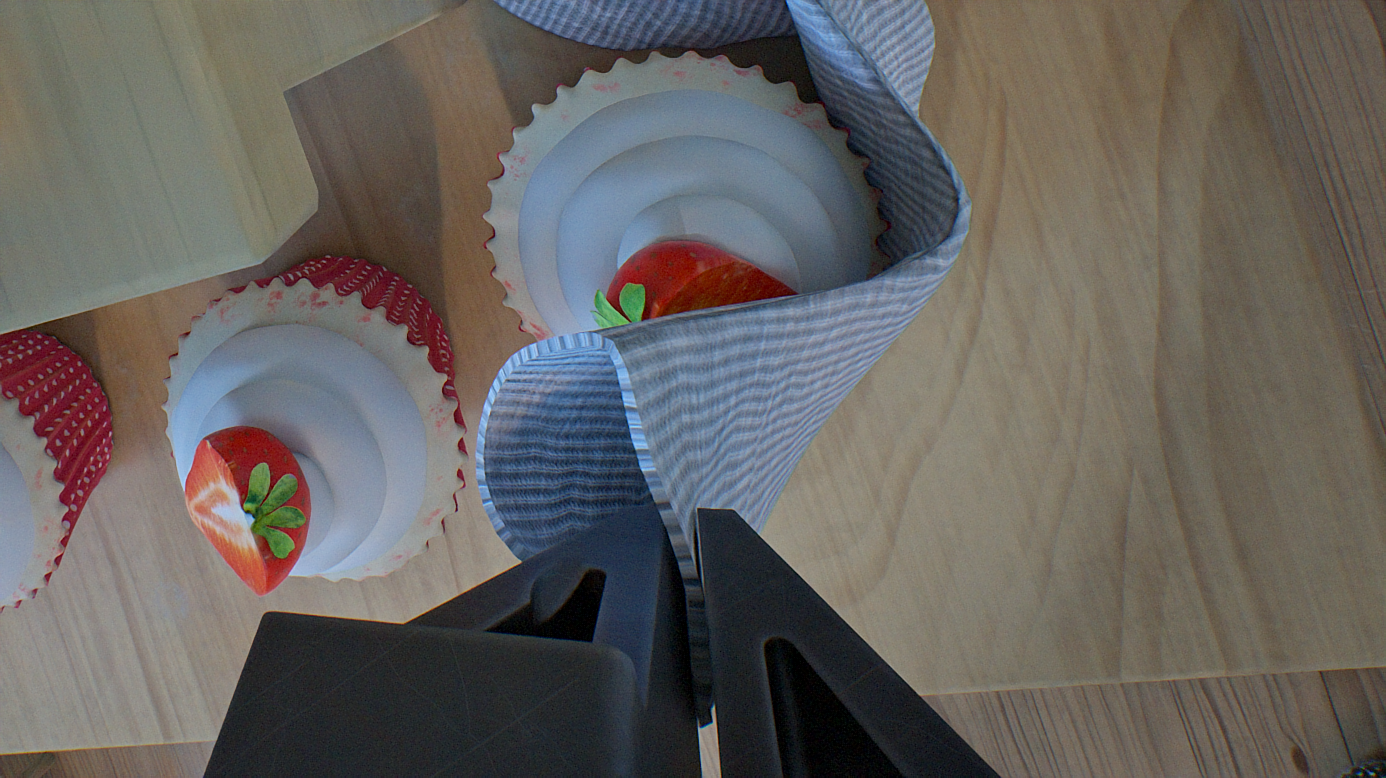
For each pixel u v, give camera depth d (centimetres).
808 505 19.8
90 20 6.2
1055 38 17.3
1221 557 17.5
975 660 19.1
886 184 15.1
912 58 17.4
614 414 13.0
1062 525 18.3
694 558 10.0
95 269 6.4
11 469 21.3
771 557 9.7
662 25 19.1
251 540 15.2
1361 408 16.5
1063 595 18.4
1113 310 17.5
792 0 14.7
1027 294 18.0
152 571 25.6
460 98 21.0
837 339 12.5
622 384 10.3
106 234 6.4
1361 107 85.8
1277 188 16.5
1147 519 17.8
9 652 27.7
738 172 14.2
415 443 17.6
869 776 8.2
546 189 15.9
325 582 23.9
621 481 13.5
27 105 6.4
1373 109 85.5
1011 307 18.1
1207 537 17.5
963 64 17.8
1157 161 17.0
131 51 6.1
